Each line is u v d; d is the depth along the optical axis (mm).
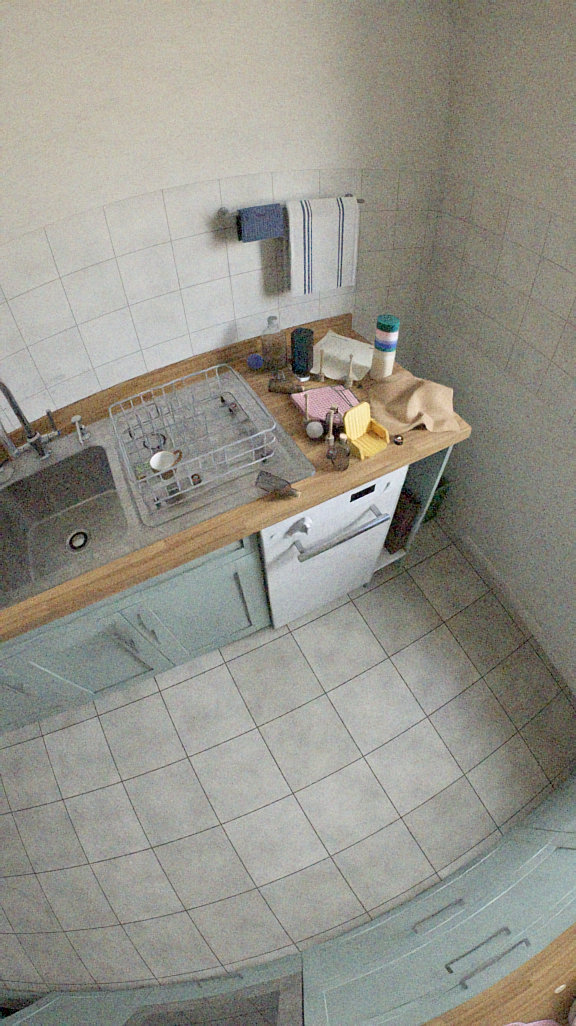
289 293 1153
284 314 1207
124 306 950
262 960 826
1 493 986
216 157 728
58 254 751
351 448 974
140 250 850
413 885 991
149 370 1143
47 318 862
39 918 848
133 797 1248
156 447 1021
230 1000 536
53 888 959
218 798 1256
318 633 1639
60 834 1121
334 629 1645
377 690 1481
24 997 461
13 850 1038
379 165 885
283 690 1505
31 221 650
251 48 489
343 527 1153
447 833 1105
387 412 1063
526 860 724
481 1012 213
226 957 833
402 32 486
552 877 555
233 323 1153
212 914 959
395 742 1351
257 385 1160
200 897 1005
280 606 1385
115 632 965
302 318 1249
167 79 506
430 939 585
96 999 533
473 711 1386
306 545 1128
